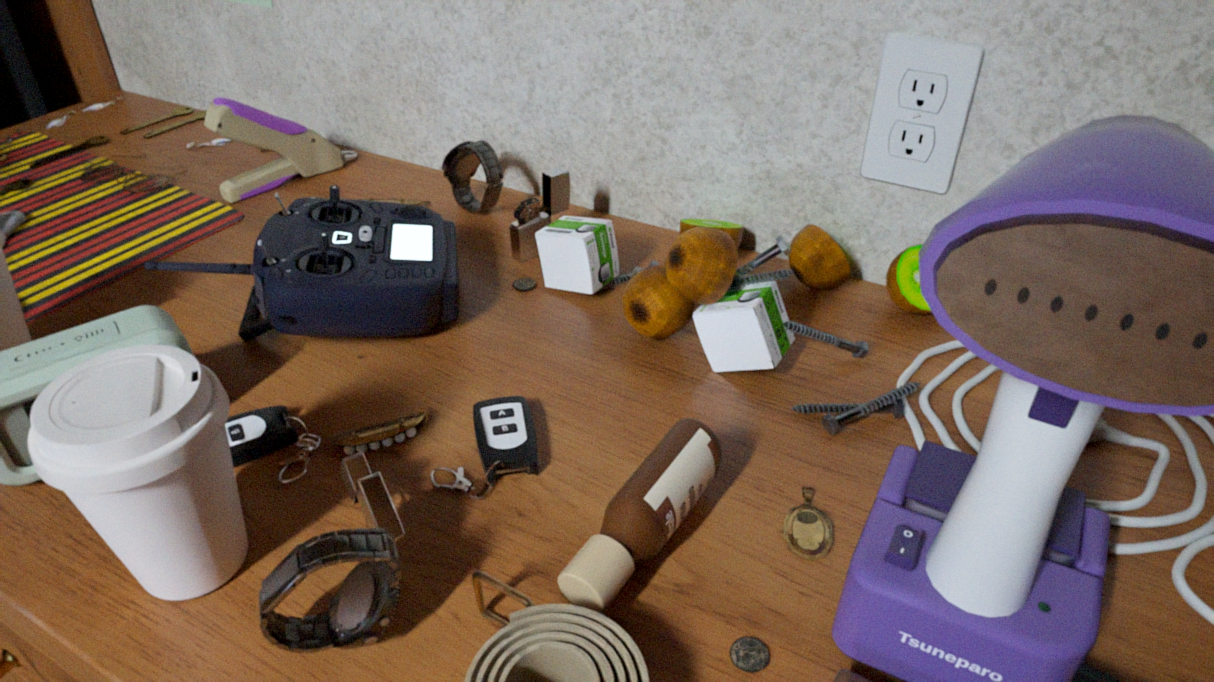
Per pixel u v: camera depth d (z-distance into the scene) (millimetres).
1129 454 536
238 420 547
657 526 441
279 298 582
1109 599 445
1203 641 422
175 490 393
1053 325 248
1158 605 441
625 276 702
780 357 586
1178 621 433
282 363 619
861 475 522
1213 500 502
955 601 365
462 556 472
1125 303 234
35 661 691
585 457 537
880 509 412
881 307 677
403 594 450
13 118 1125
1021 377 266
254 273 601
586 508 501
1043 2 541
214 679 408
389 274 610
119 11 1039
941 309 268
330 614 432
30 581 456
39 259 744
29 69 1058
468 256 746
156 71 1066
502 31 767
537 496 509
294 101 962
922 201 654
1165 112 538
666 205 779
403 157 921
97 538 481
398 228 670
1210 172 239
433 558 470
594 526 489
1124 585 452
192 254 752
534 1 733
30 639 590
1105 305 237
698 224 708
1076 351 249
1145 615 436
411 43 829
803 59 641
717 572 462
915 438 545
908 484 420
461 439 551
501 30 767
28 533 484
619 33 708
